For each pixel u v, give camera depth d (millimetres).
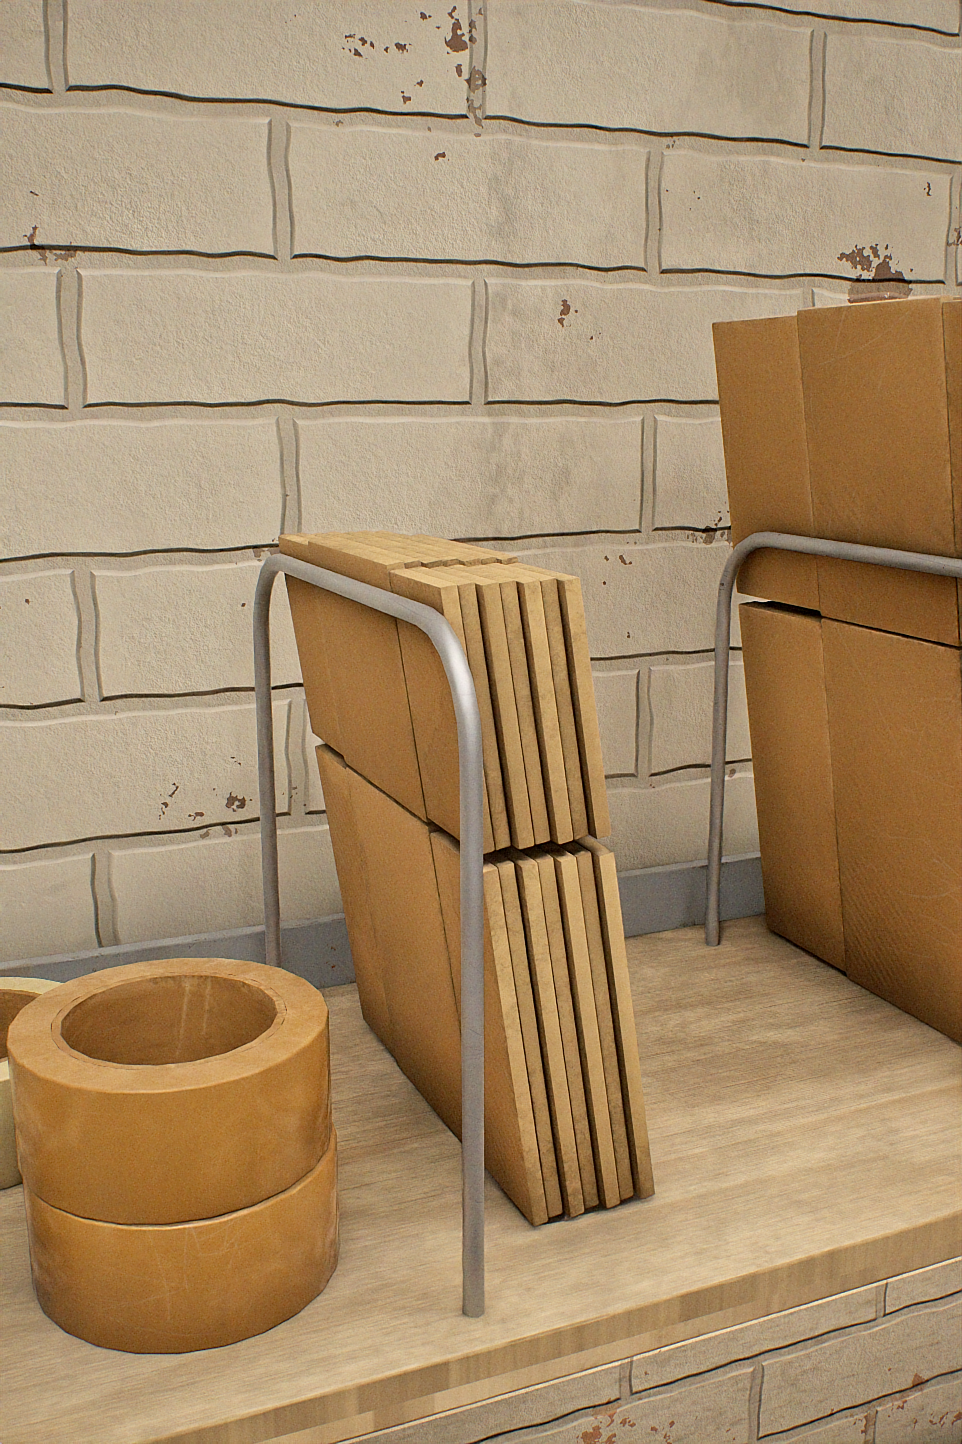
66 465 685
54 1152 458
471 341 754
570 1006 521
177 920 754
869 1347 1032
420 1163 583
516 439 775
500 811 493
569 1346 482
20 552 685
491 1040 526
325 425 732
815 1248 522
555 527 795
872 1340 1031
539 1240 529
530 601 478
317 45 691
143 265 680
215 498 717
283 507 732
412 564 516
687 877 838
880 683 679
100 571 702
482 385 761
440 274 739
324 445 734
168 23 662
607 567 813
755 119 793
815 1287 522
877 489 647
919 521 626
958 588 613
